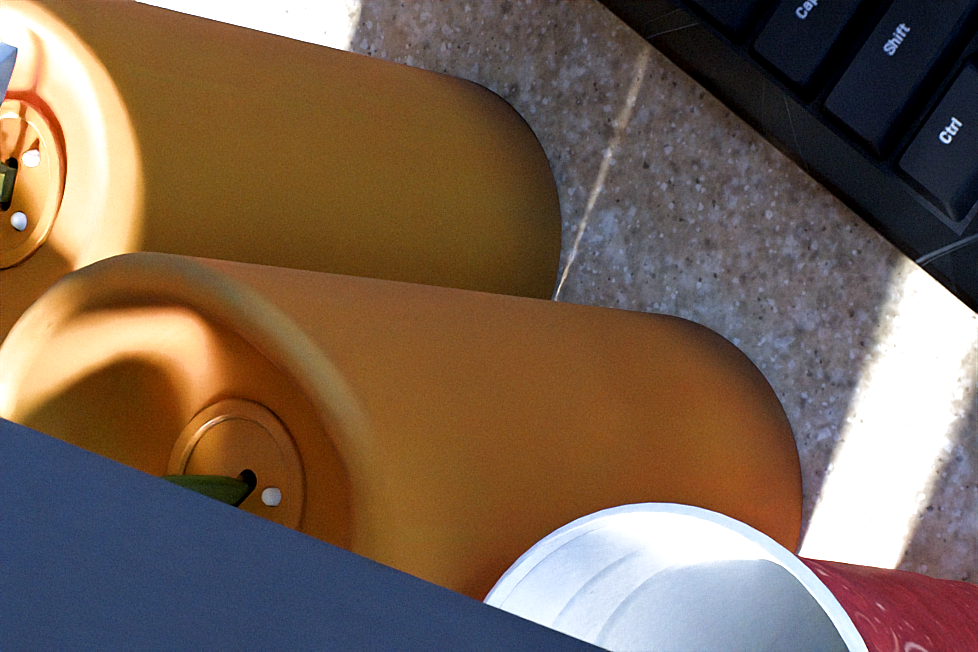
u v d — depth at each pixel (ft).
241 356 1.254
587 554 1.189
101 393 1.287
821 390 1.490
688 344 1.473
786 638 1.384
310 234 1.413
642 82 1.588
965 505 1.424
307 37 1.778
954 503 1.428
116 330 1.251
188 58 1.363
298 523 1.219
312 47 1.512
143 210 1.303
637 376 1.383
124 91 1.303
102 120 1.305
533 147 1.622
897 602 1.204
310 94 1.441
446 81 1.615
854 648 1.066
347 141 1.448
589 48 1.617
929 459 1.441
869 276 1.474
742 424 1.450
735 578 1.280
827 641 1.421
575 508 1.289
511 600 1.198
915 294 1.453
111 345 1.263
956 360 1.433
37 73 1.369
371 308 1.230
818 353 1.493
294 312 1.169
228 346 1.259
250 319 1.159
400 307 1.255
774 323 1.514
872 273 1.472
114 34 1.323
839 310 1.485
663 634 1.293
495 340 1.293
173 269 1.174
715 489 1.406
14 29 1.369
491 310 1.332
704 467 1.399
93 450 1.296
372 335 1.203
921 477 1.443
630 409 1.354
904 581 1.260
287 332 1.156
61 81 1.355
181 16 1.418
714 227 1.546
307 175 1.409
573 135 1.621
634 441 1.345
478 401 1.239
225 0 1.833
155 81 1.324
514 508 1.243
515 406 1.264
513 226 1.573
